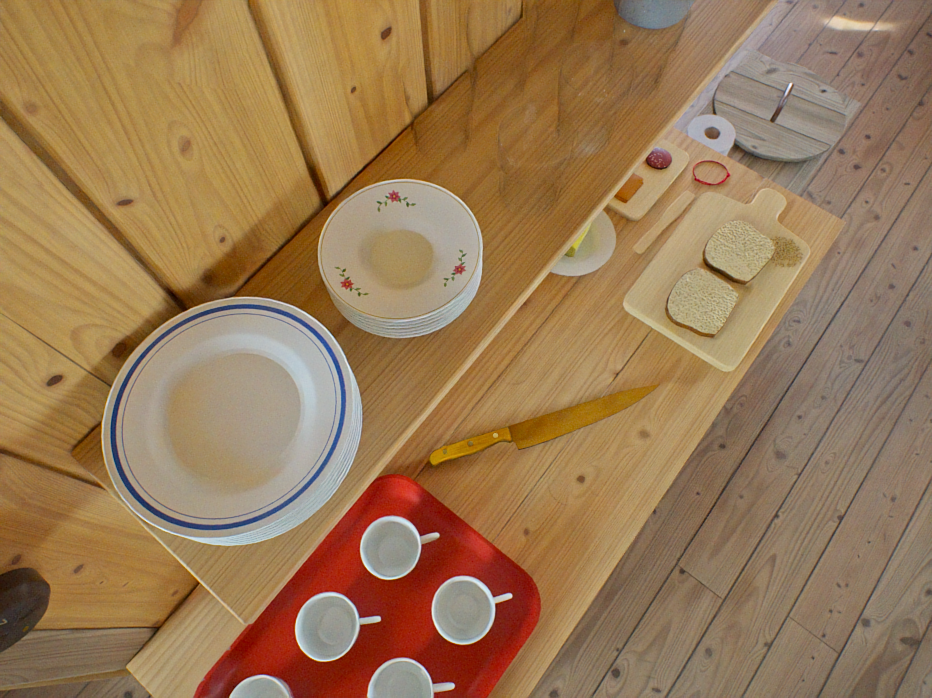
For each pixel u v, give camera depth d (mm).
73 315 449
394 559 918
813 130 1580
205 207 492
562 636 883
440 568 919
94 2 337
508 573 909
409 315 512
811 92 1628
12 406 453
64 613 675
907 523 1678
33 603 563
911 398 1810
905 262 1980
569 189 617
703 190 1165
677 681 1548
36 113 347
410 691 852
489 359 1046
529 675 865
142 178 428
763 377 1845
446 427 1003
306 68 491
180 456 479
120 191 420
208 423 488
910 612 1595
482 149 638
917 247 2000
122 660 864
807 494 1713
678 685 1544
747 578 1635
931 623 1584
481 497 959
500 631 885
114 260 455
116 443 471
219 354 510
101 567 681
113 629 797
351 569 922
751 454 1759
